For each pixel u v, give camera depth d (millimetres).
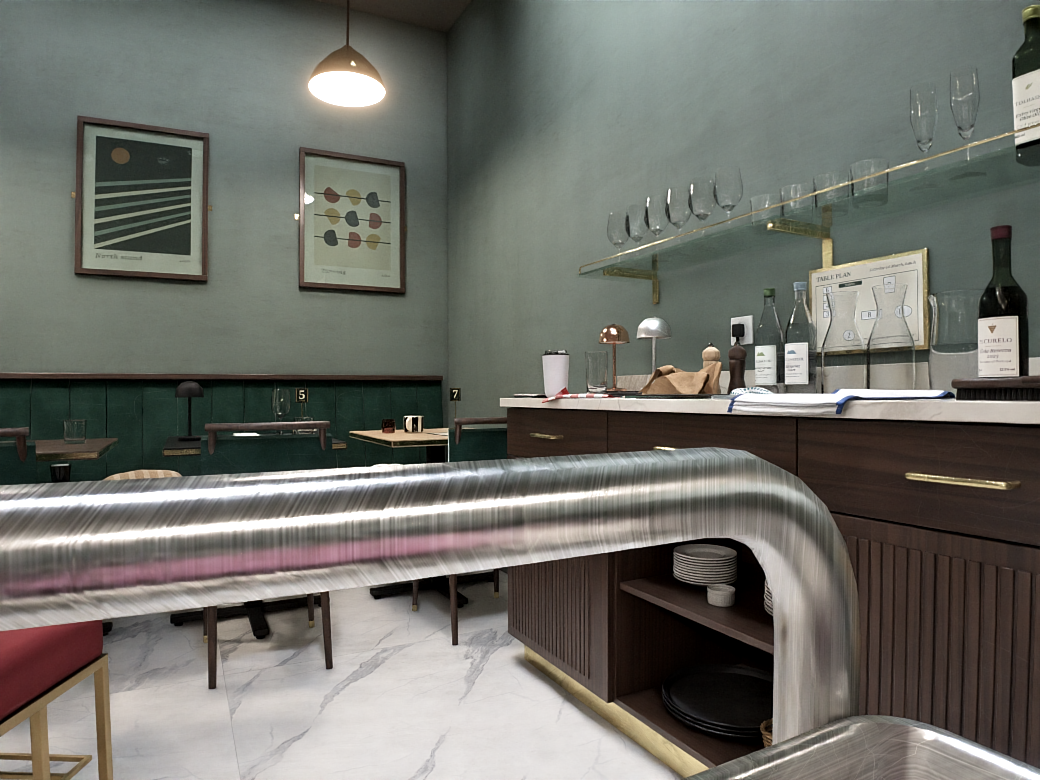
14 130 3066
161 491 112
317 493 122
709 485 162
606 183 2575
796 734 191
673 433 1493
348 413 3751
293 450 2120
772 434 1240
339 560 120
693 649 1849
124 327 3292
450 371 4070
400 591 3002
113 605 105
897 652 1011
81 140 3174
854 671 188
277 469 2092
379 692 2020
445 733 1770
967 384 974
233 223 3533
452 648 2378
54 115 3143
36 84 3106
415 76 4011
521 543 138
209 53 3472
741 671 1798
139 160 3308
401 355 3968
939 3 1411
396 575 129
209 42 3471
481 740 1733
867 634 1059
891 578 1022
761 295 1889
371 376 3811
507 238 3357
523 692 2019
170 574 107
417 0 3754
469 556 134
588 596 1804
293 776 1558
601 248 2610
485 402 3608
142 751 1654
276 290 3637
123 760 1608
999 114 1309
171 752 1653
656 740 1637
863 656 1064
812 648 188
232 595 115
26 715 1053
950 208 1406
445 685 2070
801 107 1753
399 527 125
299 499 120
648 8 2328
